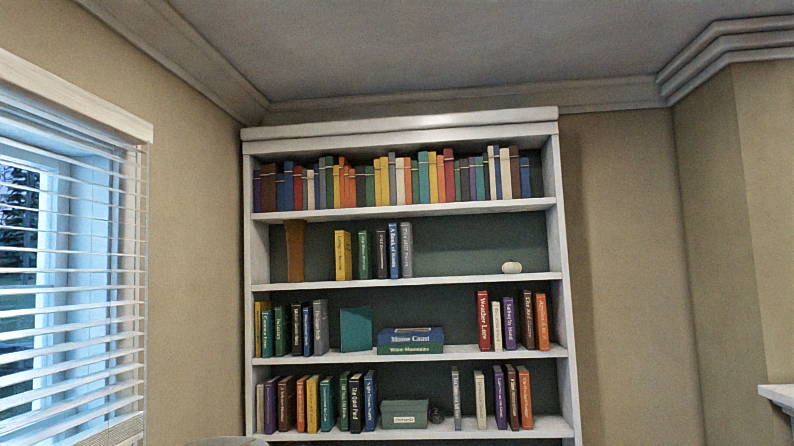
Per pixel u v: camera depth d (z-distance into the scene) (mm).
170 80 1795
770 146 1886
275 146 2329
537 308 2143
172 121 1795
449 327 2427
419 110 2535
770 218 1859
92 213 1427
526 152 2478
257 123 2581
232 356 2192
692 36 1989
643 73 2357
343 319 2320
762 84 1912
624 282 2383
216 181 2124
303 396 2232
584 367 2361
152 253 1629
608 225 2417
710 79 2080
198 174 1968
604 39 1984
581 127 2478
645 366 2336
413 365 2426
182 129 1862
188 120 1911
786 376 1799
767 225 1858
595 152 2459
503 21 1807
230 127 2297
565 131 2484
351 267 2430
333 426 2284
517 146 2271
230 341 2180
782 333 1815
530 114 2193
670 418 2302
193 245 1900
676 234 2382
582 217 2433
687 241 2347
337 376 2456
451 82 2370
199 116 2001
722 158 2022
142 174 1596
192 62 1887
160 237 1680
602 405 2336
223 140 2214
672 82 2287
